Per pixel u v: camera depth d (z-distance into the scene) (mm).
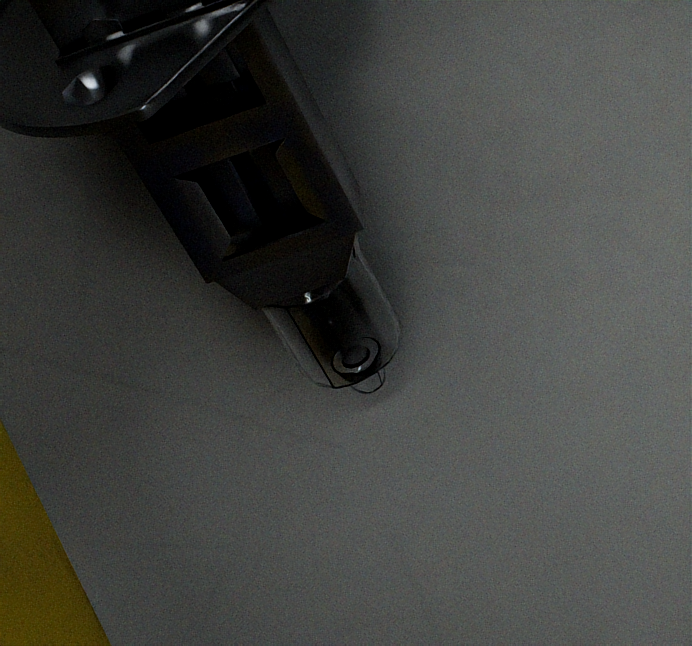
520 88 132
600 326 143
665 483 151
